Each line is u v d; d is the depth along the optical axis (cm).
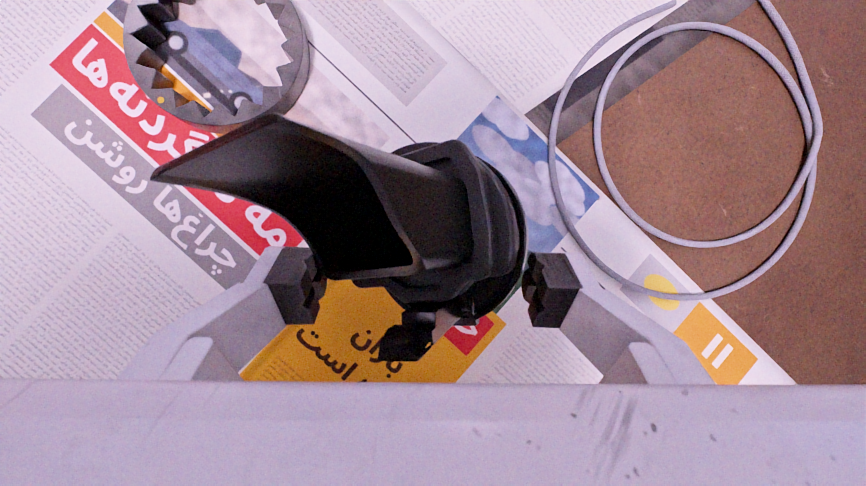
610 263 18.3
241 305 7.4
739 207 19.1
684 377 6.1
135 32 14.9
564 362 18.0
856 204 19.9
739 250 19.1
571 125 18.1
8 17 15.5
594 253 18.2
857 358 19.8
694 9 18.9
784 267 19.4
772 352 19.3
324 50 16.8
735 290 19.1
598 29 18.3
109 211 15.9
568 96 18.1
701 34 18.9
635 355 6.5
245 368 16.5
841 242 19.8
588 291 8.0
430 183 6.8
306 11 16.8
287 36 16.3
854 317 19.8
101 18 15.9
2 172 15.4
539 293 8.7
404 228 5.7
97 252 15.8
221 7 16.4
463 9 17.6
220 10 16.4
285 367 16.6
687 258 18.8
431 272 7.9
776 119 19.4
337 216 9.4
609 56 18.4
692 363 6.4
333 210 9.3
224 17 16.4
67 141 15.7
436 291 9.0
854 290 19.8
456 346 17.5
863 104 20.0
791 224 19.4
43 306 15.6
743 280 18.8
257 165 5.6
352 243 9.8
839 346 19.7
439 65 17.4
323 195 8.7
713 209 19.0
